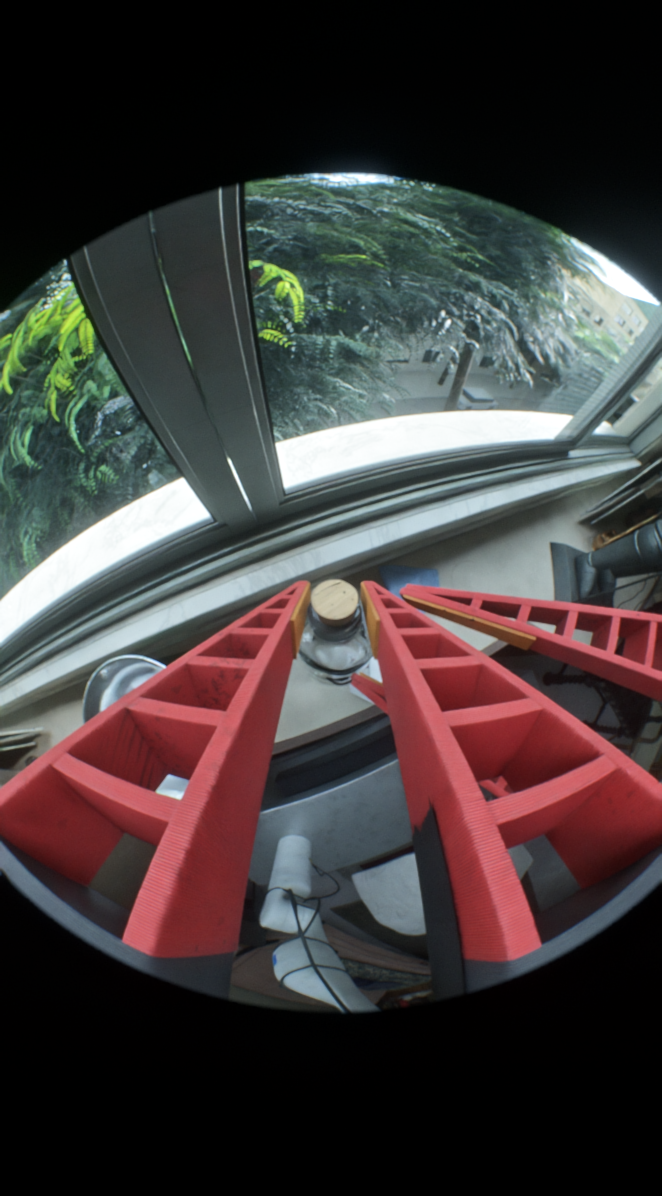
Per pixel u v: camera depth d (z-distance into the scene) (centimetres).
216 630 48.0
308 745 100.3
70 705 40.7
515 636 6.9
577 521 60.2
